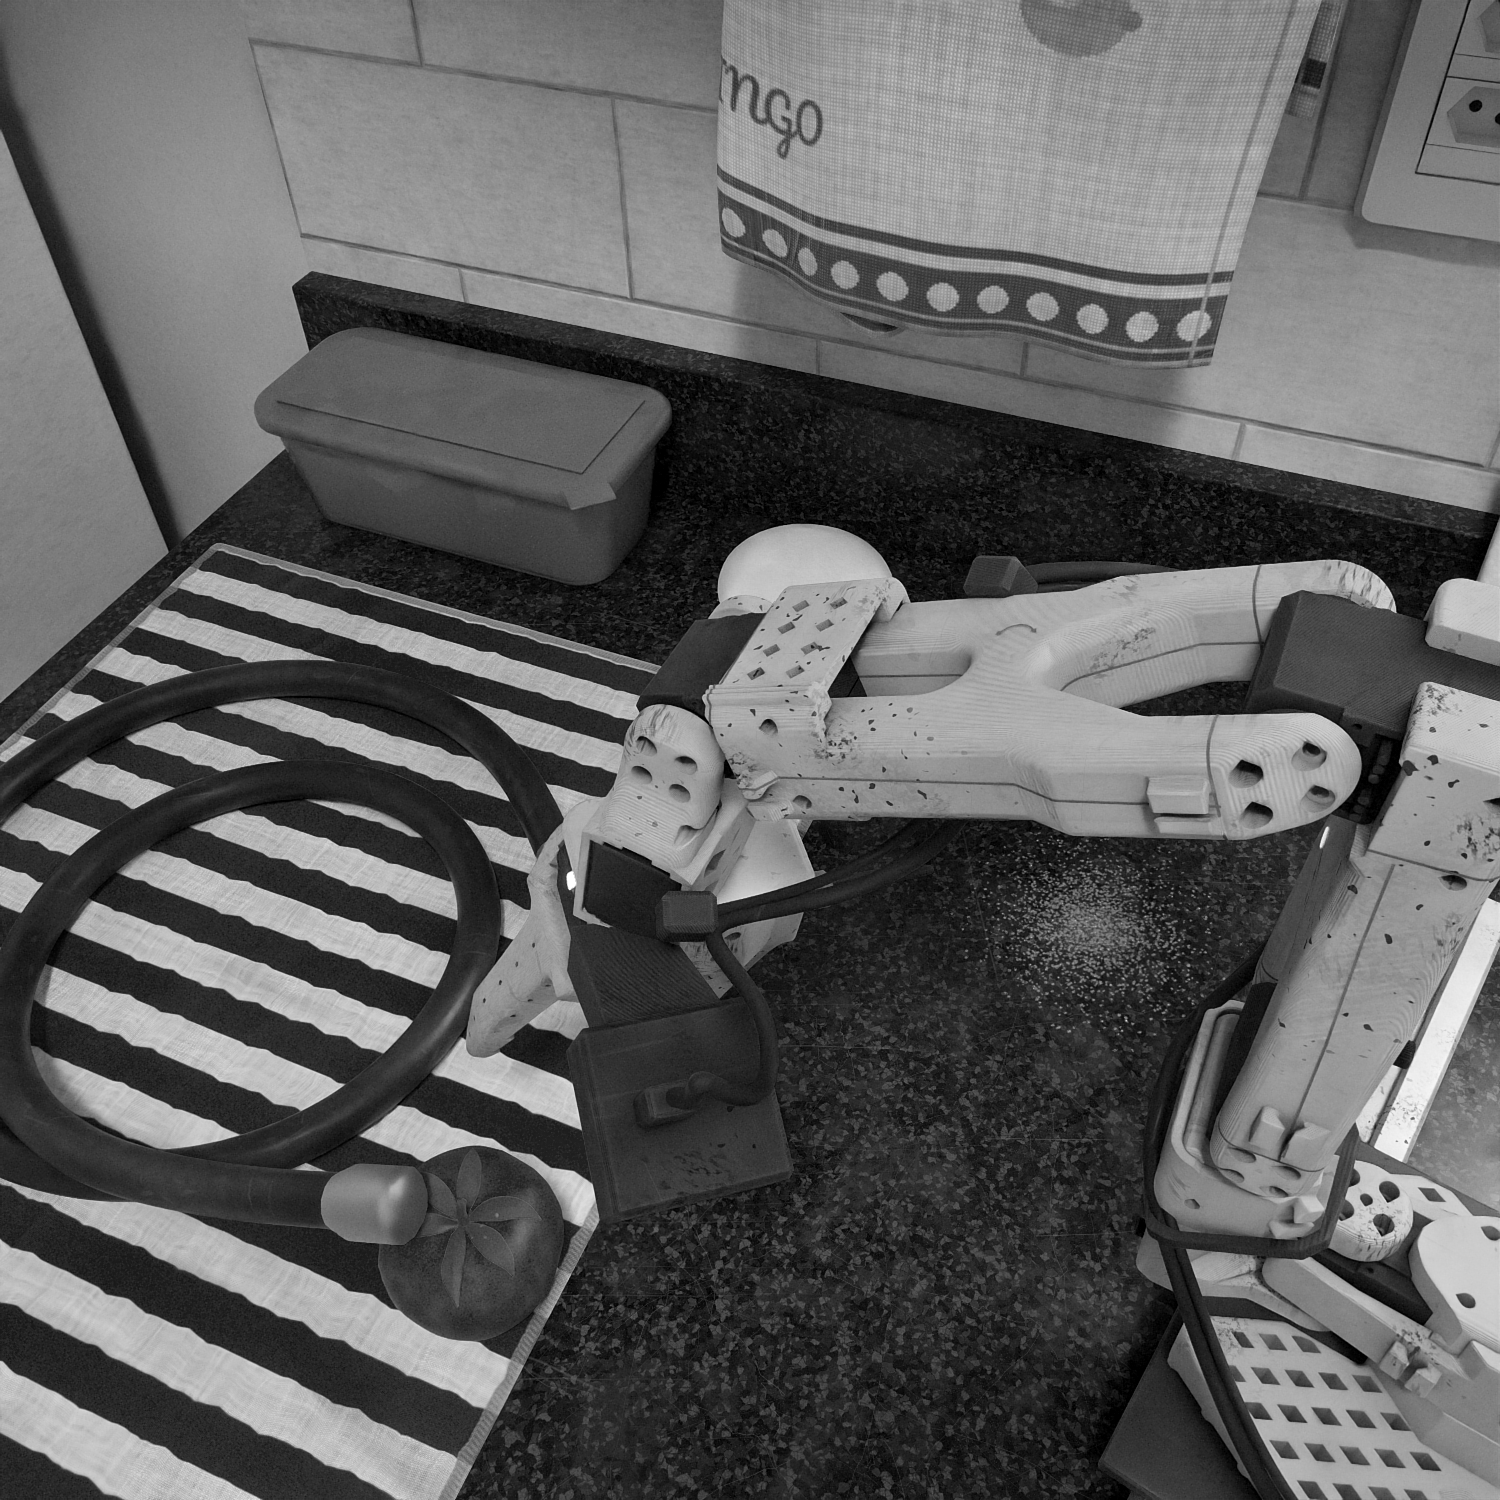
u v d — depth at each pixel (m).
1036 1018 0.539
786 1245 0.480
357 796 0.609
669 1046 0.326
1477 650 0.259
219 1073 0.530
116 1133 0.513
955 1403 0.443
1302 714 0.250
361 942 0.570
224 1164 0.457
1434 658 0.260
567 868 0.396
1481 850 0.247
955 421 0.673
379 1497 0.427
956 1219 0.484
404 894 0.586
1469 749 0.238
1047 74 0.487
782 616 0.328
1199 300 0.524
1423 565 0.624
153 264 0.844
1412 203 0.532
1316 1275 0.372
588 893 0.362
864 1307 0.464
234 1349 0.459
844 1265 0.474
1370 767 0.255
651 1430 0.440
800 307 0.683
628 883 0.350
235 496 0.783
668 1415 0.443
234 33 0.712
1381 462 0.619
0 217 0.759
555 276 0.728
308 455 0.808
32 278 0.787
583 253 0.711
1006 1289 0.467
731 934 0.393
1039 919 0.571
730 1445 0.436
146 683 0.678
